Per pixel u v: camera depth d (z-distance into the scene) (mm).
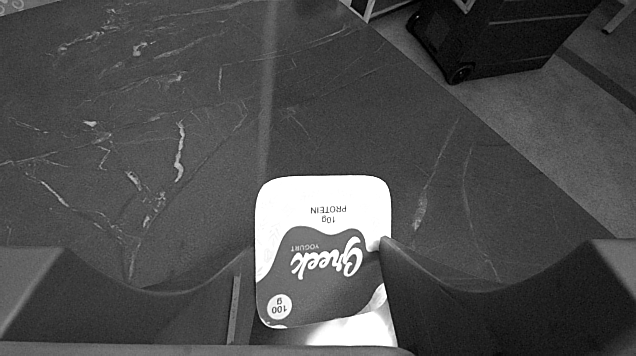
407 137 374
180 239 278
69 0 405
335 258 145
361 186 148
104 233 271
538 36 1449
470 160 371
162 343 61
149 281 258
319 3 480
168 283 84
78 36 377
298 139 349
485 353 60
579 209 360
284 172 326
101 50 371
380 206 152
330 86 396
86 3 407
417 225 319
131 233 274
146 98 346
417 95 412
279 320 137
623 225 1265
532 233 335
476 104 1485
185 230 282
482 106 1484
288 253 137
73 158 300
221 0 449
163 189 298
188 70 375
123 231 274
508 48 1448
